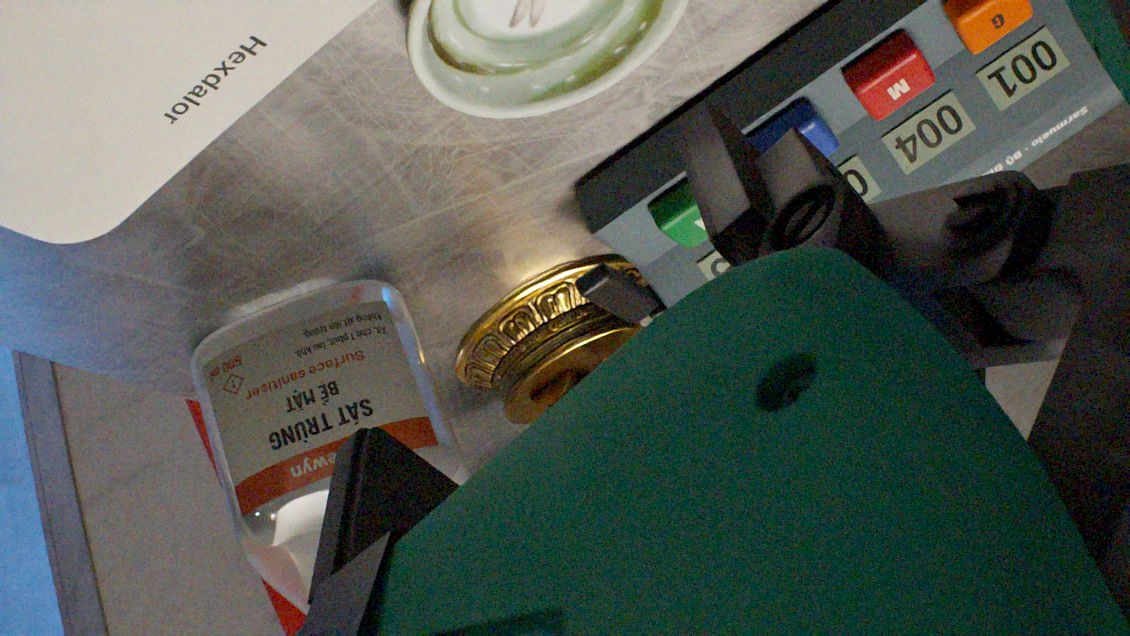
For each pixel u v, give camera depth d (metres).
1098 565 0.084
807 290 0.097
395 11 0.387
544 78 0.418
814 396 0.087
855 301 0.094
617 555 0.091
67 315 0.448
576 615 0.090
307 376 0.474
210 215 0.434
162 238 0.434
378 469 0.188
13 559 2.486
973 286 0.119
